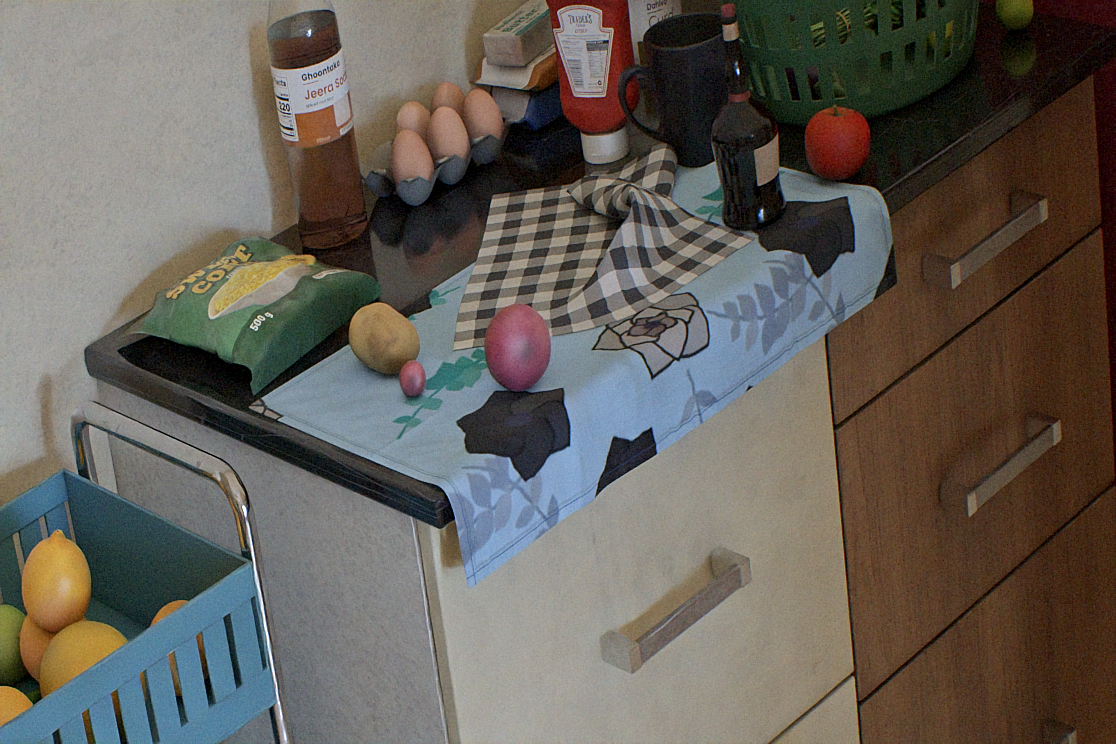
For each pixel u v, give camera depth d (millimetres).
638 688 2320
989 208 2526
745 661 2408
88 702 2102
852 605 2496
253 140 2573
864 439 2462
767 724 2445
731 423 2336
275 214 2607
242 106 2557
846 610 2491
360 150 2661
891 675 2564
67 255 2459
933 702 2609
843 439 2442
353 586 2245
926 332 2495
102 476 2530
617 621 2287
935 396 2522
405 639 2205
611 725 2306
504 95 2694
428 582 2152
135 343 2464
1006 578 2657
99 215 2474
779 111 2533
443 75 2714
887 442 2486
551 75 2647
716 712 2394
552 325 2287
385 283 2447
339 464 2181
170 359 2416
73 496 2409
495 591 2185
